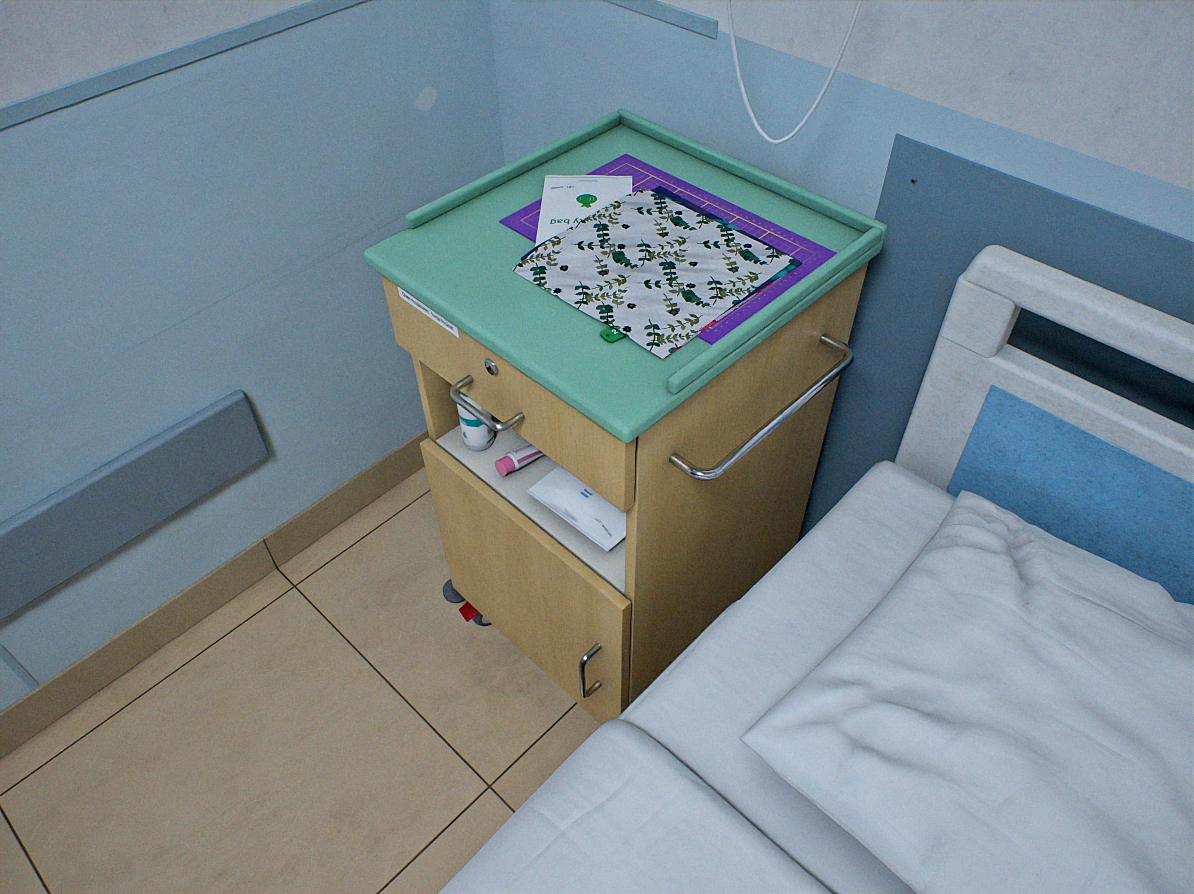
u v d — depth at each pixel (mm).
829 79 1014
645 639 1274
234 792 1511
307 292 1540
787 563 1038
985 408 1055
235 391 1526
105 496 1422
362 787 1513
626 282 1046
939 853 718
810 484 1461
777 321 1010
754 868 787
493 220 1153
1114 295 900
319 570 1826
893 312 1262
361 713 1607
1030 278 930
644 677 1359
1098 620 838
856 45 1087
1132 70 894
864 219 1109
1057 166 997
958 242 1130
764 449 1224
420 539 1877
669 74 1318
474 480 1317
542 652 1486
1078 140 966
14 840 1462
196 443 1500
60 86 1102
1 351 1213
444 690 1635
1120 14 875
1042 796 721
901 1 1019
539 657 1511
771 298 1026
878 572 1024
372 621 1740
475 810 1483
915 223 1159
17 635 1462
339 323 1629
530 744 1561
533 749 1555
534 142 1630
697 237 1108
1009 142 1020
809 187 1251
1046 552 901
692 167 1237
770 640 965
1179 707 771
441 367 1158
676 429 992
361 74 1402
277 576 1818
